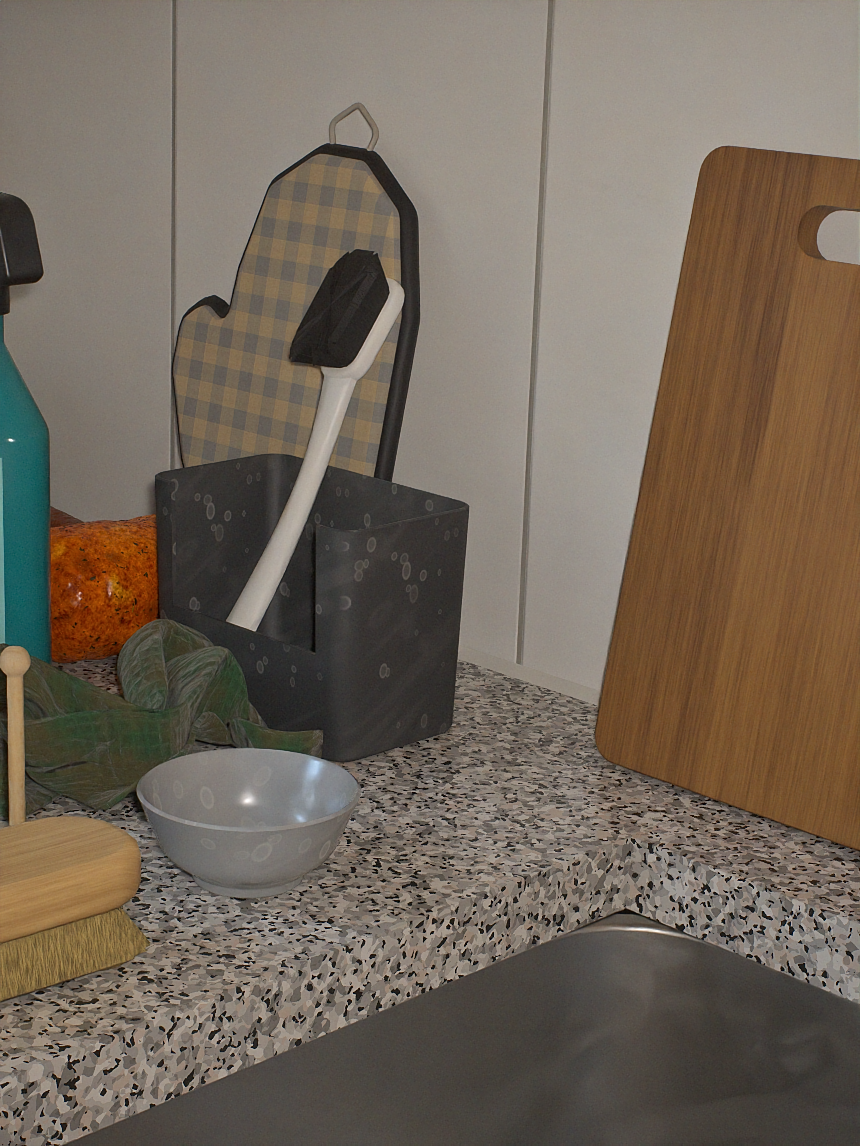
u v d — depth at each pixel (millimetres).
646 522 1077
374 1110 926
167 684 1056
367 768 1080
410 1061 937
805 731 1012
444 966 934
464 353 1215
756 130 1055
